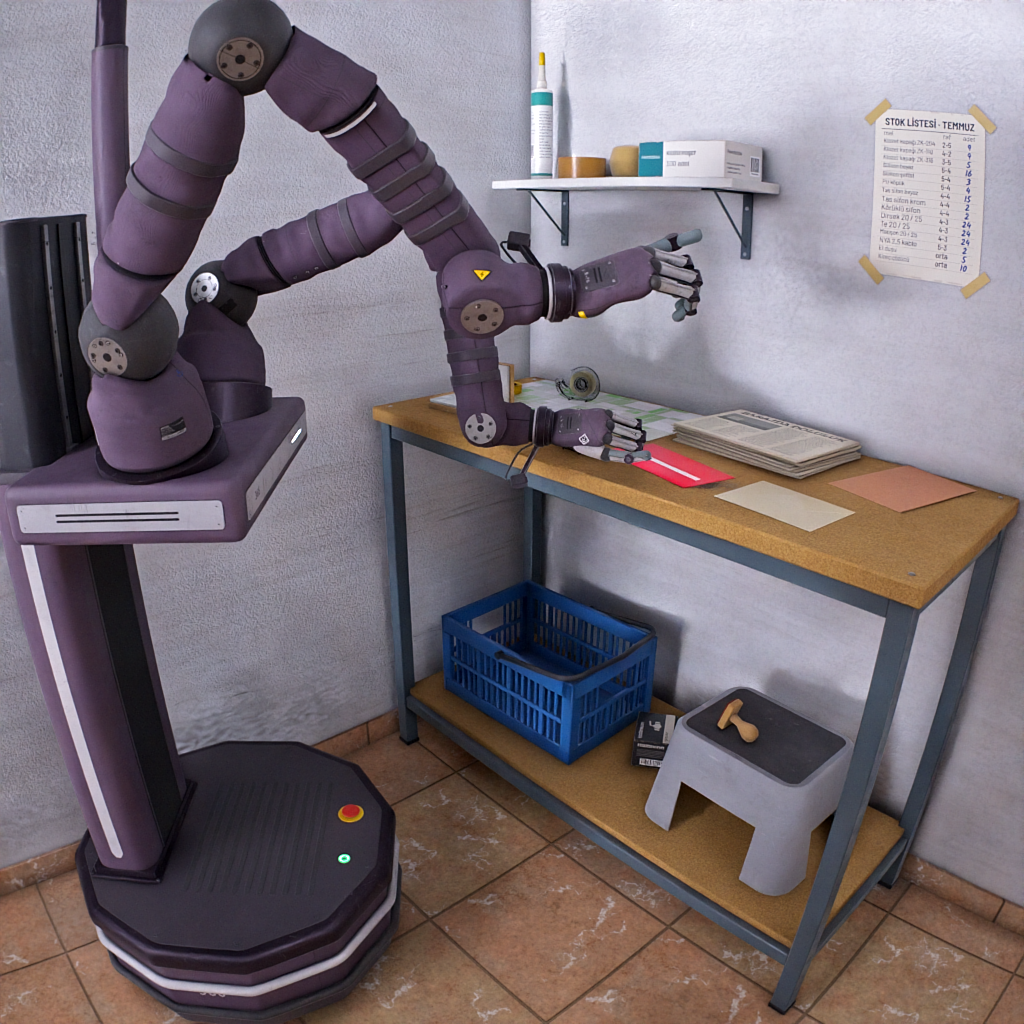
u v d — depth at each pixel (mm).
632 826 1509
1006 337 1151
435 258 863
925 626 1391
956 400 1251
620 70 1591
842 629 1537
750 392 1576
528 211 1902
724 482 1252
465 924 1477
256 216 1461
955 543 1016
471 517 2062
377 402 1774
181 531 907
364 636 1934
